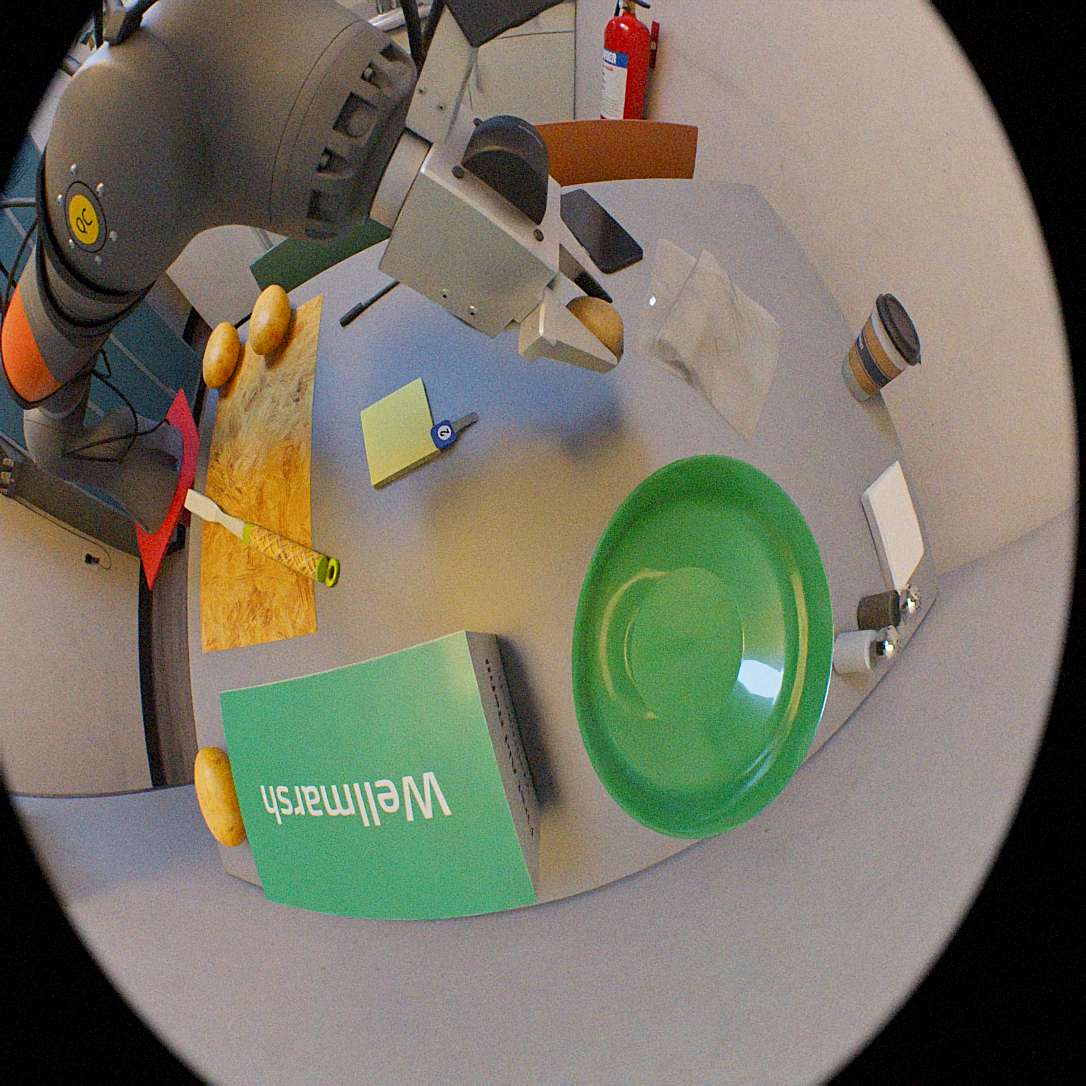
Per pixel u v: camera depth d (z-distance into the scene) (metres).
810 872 0.103
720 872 0.162
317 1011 0.078
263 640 0.291
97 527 0.714
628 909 0.172
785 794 0.195
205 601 0.308
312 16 0.062
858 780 0.136
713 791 0.192
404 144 0.119
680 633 0.262
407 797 0.142
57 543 0.494
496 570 0.298
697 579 0.273
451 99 0.104
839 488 0.285
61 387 0.128
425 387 0.359
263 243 1.287
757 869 0.141
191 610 0.306
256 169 0.086
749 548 0.257
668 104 0.683
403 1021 0.090
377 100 0.093
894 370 0.233
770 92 0.359
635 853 0.214
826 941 0.051
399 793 0.142
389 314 0.398
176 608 1.071
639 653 0.261
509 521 0.310
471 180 0.128
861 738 0.173
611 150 0.488
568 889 0.209
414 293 0.405
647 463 0.315
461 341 0.373
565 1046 0.071
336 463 0.343
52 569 0.443
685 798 0.194
